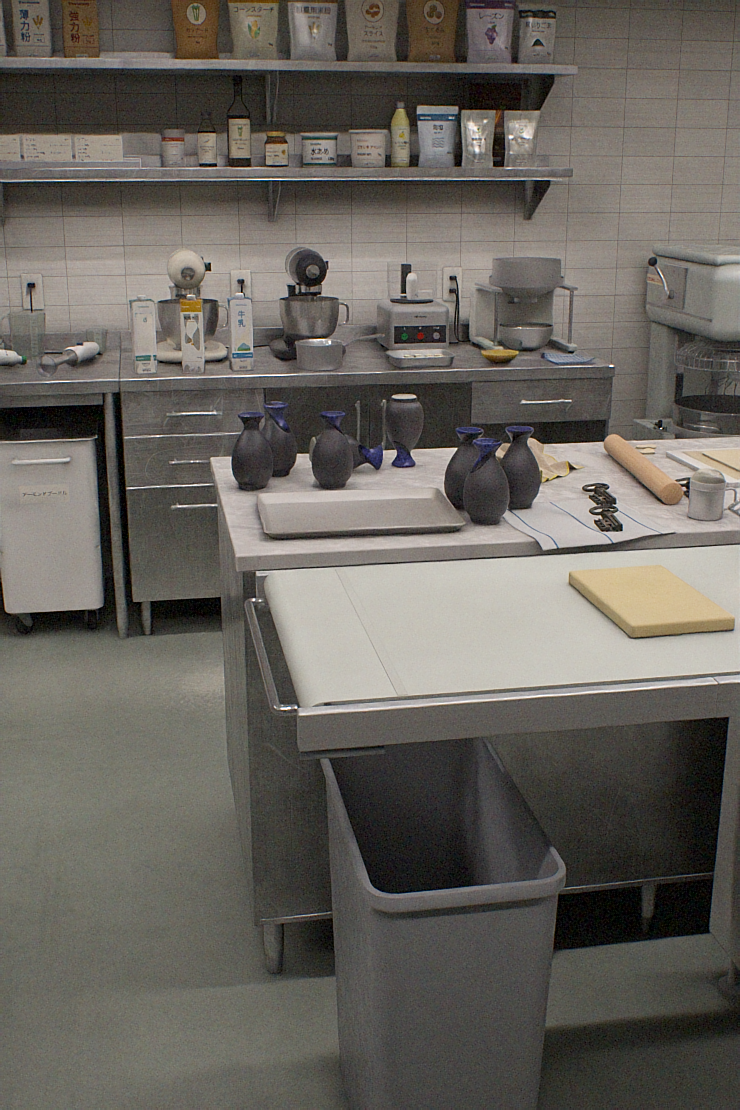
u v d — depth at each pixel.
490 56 4.257
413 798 2.089
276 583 1.902
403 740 1.495
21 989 2.377
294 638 1.686
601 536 2.238
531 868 1.787
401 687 1.524
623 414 4.915
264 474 2.535
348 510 2.402
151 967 2.444
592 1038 2.246
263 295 4.532
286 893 2.346
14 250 4.334
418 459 2.815
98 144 4.045
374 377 3.980
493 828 1.979
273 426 2.625
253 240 4.469
